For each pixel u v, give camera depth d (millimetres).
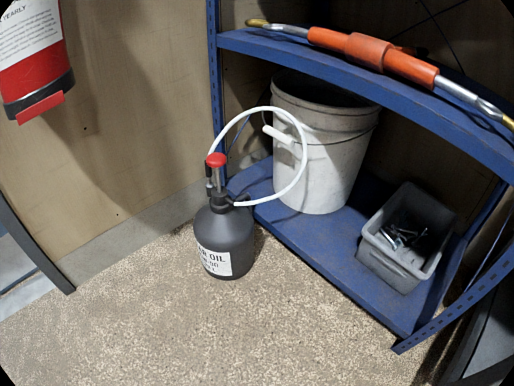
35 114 304
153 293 760
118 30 465
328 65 415
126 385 534
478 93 431
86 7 378
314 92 851
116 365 574
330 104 868
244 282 804
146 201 796
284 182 820
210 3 533
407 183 777
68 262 678
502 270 293
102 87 519
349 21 760
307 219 831
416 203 785
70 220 626
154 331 670
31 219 528
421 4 538
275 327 698
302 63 453
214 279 809
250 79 815
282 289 788
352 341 655
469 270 786
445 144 718
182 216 945
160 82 620
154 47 552
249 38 549
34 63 266
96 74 491
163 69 605
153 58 568
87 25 406
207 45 646
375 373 574
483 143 269
